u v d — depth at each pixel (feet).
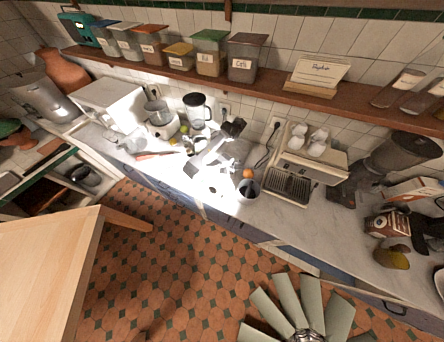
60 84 3.898
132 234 5.007
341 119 2.279
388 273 1.991
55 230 2.622
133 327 3.694
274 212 2.523
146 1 2.233
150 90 3.835
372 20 1.446
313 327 3.457
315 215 2.476
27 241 2.524
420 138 1.633
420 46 1.437
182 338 3.565
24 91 3.238
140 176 4.279
